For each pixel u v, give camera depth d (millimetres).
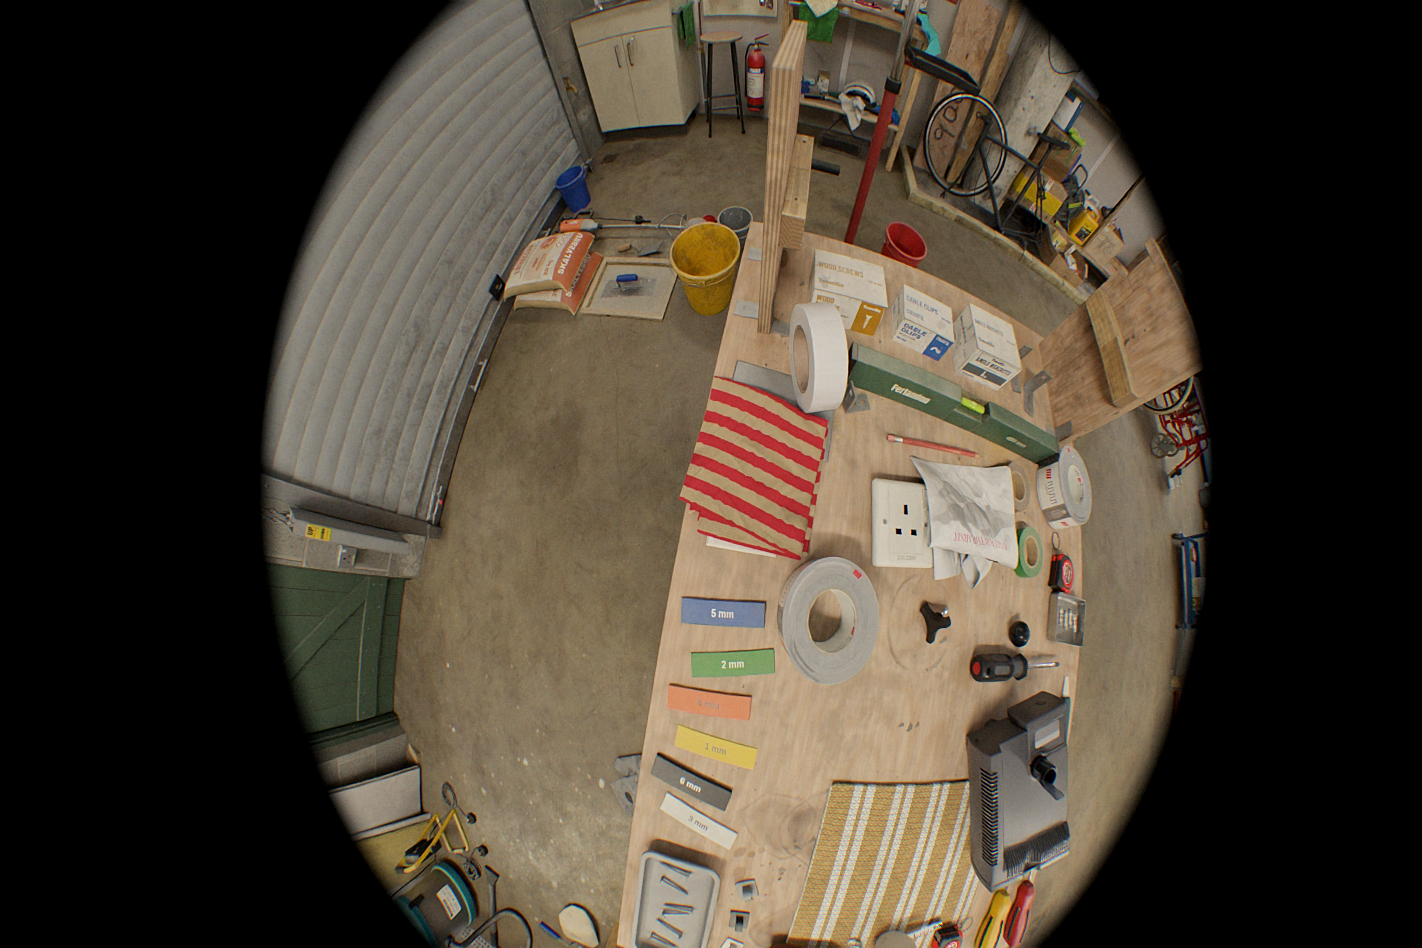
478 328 1244
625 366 1311
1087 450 1167
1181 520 990
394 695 951
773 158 194
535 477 1209
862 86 1343
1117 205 872
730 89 1691
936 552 298
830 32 976
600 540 1143
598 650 1049
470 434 1276
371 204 494
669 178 1647
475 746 931
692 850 259
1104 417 253
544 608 1084
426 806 816
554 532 1153
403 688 967
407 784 757
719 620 317
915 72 1032
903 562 302
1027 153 1082
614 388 1288
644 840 262
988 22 693
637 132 1799
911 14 433
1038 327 1362
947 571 296
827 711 295
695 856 257
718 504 338
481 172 951
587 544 1140
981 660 275
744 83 1634
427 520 1085
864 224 1507
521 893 757
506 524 1165
